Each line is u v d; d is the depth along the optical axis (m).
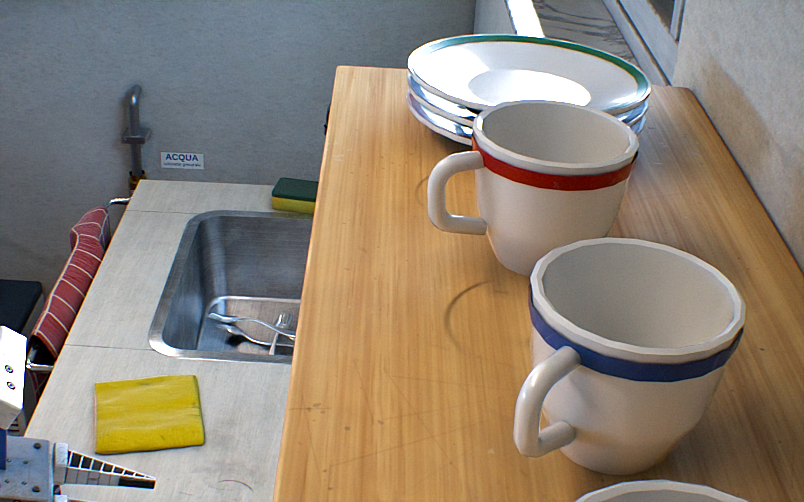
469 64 0.537
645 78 0.514
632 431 0.293
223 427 1.343
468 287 0.400
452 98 0.473
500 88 0.515
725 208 0.470
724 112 0.540
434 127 0.488
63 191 2.271
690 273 0.321
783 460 0.321
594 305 0.334
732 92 0.528
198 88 2.160
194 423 1.329
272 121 2.197
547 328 0.292
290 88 2.162
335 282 0.398
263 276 1.873
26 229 2.316
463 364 0.358
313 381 0.345
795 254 0.437
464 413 0.335
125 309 1.559
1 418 0.779
